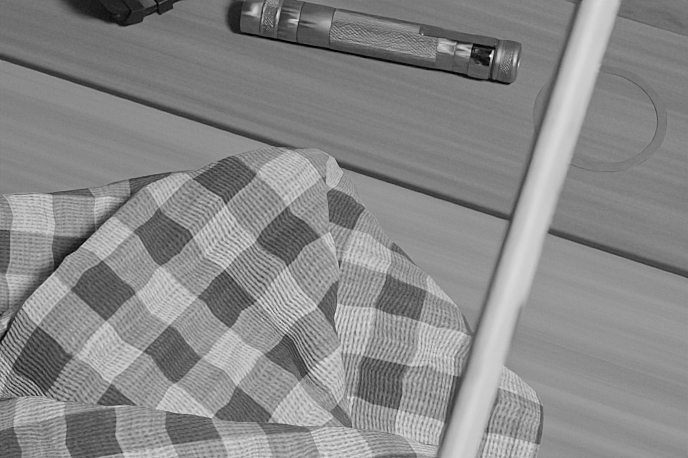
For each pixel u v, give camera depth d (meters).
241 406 0.734
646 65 0.854
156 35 0.860
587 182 0.820
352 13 0.846
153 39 0.859
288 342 0.749
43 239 0.773
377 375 0.753
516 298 0.164
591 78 0.167
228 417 0.730
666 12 0.872
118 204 0.792
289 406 0.735
